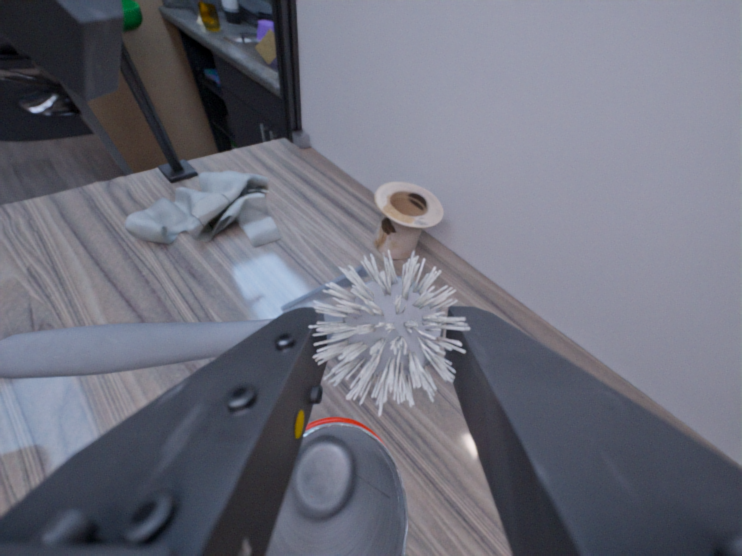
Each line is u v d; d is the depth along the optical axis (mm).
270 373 62
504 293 538
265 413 51
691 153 279
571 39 295
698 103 259
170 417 51
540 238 437
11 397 286
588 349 483
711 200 286
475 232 518
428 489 310
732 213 281
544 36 308
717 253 304
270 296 426
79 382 306
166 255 435
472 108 403
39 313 343
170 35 1319
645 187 317
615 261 380
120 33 58
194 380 61
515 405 51
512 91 357
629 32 265
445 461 332
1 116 1830
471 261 564
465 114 415
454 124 435
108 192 493
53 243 407
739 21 222
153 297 387
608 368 473
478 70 372
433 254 568
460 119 424
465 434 356
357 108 557
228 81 1190
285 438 59
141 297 383
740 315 318
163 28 1286
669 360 399
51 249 401
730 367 352
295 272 466
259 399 54
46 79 1945
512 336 74
